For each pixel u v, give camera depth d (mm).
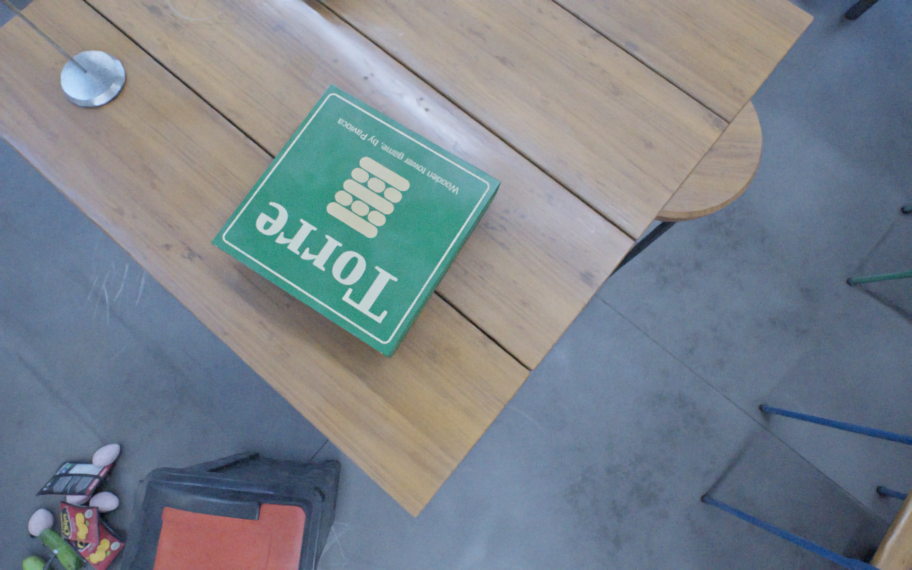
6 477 1339
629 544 1300
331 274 331
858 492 1326
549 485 1332
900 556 873
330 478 1119
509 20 424
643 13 426
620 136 401
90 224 1491
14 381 1393
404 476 347
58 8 428
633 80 412
